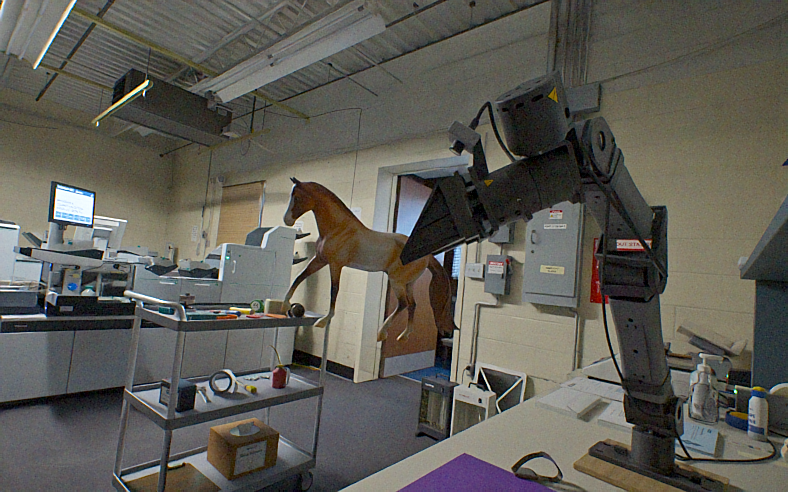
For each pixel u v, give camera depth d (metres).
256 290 3.897
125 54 4.626
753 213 2.160
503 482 0.610
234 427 1.889
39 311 2.840
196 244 6.737
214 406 1.608
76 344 2.787
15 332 2.581
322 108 4.827
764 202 2.136
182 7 3.667
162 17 3.821
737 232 2.195
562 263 2.681
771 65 2.179
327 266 4.440
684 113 2.416
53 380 2.697
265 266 3.965
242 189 5.821
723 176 2.261
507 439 0.791
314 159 4.819
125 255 4.016
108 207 6.996
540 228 2.805
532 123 0.382
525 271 2.854
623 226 0.562
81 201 3.134
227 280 3.664
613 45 2.725
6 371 2.517
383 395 3.606
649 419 0.661
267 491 1.906
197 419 1.463
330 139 4.658
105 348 2.920
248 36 4.021
